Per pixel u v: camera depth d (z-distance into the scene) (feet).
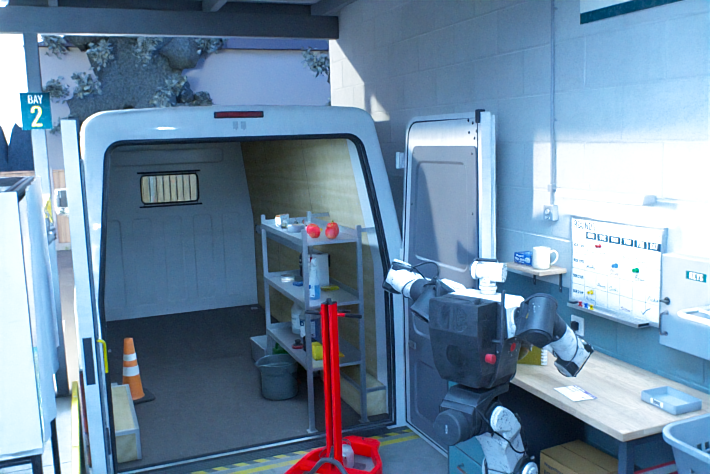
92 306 9.298
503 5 11.556
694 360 8.474
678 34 8.295
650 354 9.144
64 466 13.285
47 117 16.176
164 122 13.066
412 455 13.331
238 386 17.401
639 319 9.192
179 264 24.984
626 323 9.153
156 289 24.759
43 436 7.511
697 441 7.067
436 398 13.248
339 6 17.176
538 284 11.301
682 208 8.463
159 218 24.499
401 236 15.989
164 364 19.313
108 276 24.118
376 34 16.349
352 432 14.454
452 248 12.232
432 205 12.765
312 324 16.099
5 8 15.574
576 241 10.271
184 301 25.176
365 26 16.906
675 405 7.947
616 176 9.462
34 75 15.976
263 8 18.552
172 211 24.638
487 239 11.392
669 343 8.492
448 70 13.406
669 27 8.411
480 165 11.207
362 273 14.539
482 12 12.153
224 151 25.071
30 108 16.019
